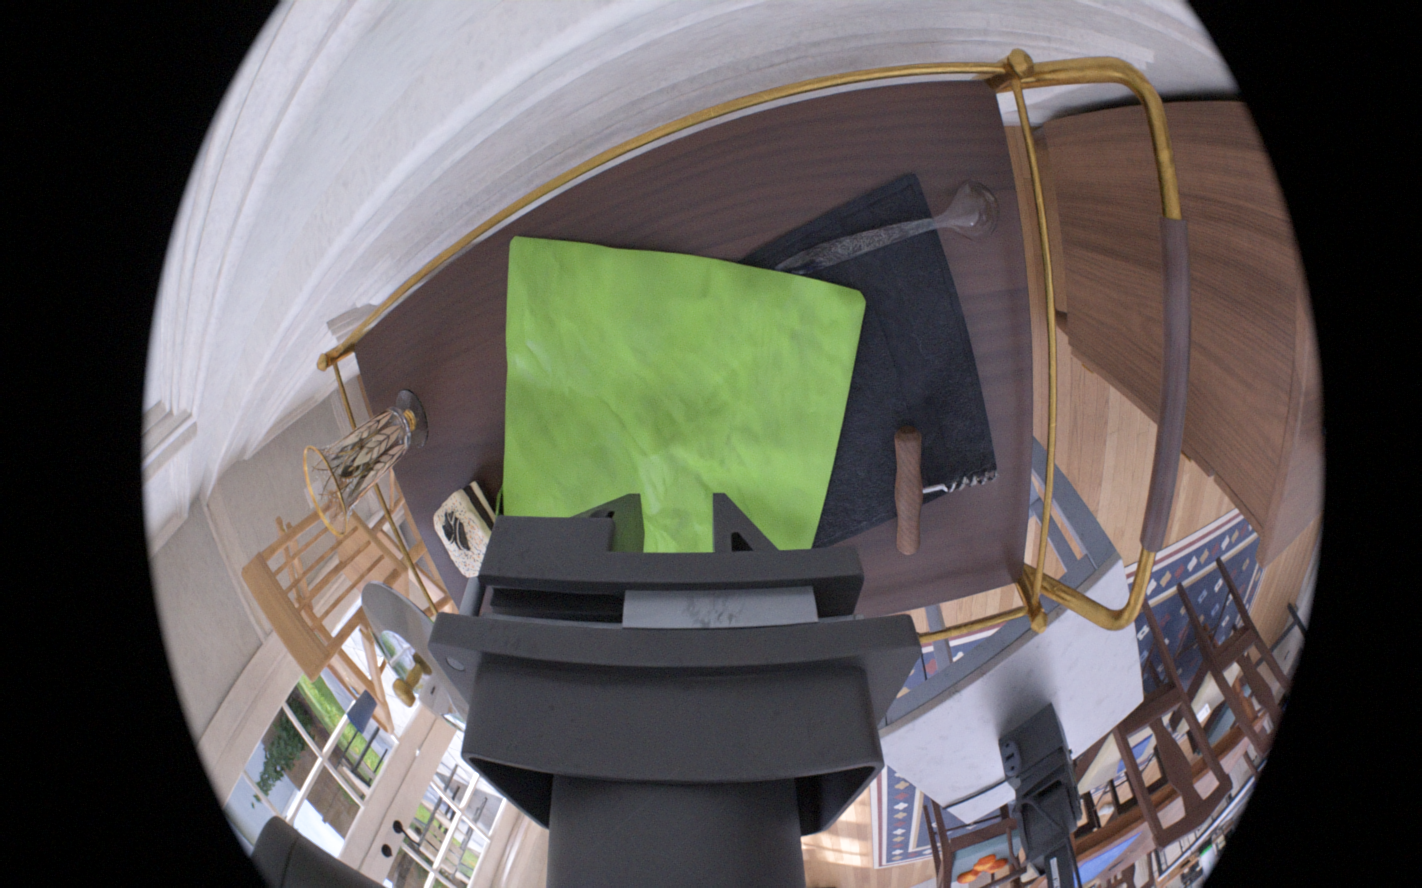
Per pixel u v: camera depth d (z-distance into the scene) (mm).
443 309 368
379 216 267
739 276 312
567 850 61
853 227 295
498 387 391
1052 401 281
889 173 278
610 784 68
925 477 358
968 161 262
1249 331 238
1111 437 1059
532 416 381
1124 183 468
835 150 278
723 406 352
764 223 307
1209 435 370
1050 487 305
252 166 70
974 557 384
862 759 69
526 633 79
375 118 151
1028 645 431
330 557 1192
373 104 137
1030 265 944
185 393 142
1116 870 1031
